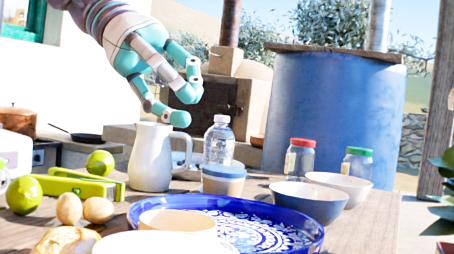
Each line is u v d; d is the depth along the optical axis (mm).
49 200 794
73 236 517
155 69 444
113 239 355
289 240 694
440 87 1970
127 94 4005
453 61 1944
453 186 611
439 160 639
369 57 1367
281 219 793
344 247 724
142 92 493
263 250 637
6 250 541
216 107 2368
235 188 877
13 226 631
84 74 3424
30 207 668
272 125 1523
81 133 2813
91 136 2838
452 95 585
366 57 1365
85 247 497
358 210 998
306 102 1410
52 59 3076
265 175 1327
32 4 3107
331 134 1378
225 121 977
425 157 2005
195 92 461
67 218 655
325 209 801
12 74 2757
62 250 471
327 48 1391
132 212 682
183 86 453
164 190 973
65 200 657
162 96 2497
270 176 1320
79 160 2599
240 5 2589
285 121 1462
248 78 2320
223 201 834
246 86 2321
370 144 1387
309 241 698
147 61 446
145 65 507
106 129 2460
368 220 916
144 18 481
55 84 3142
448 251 695
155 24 481
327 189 924
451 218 608
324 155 1387
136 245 348
